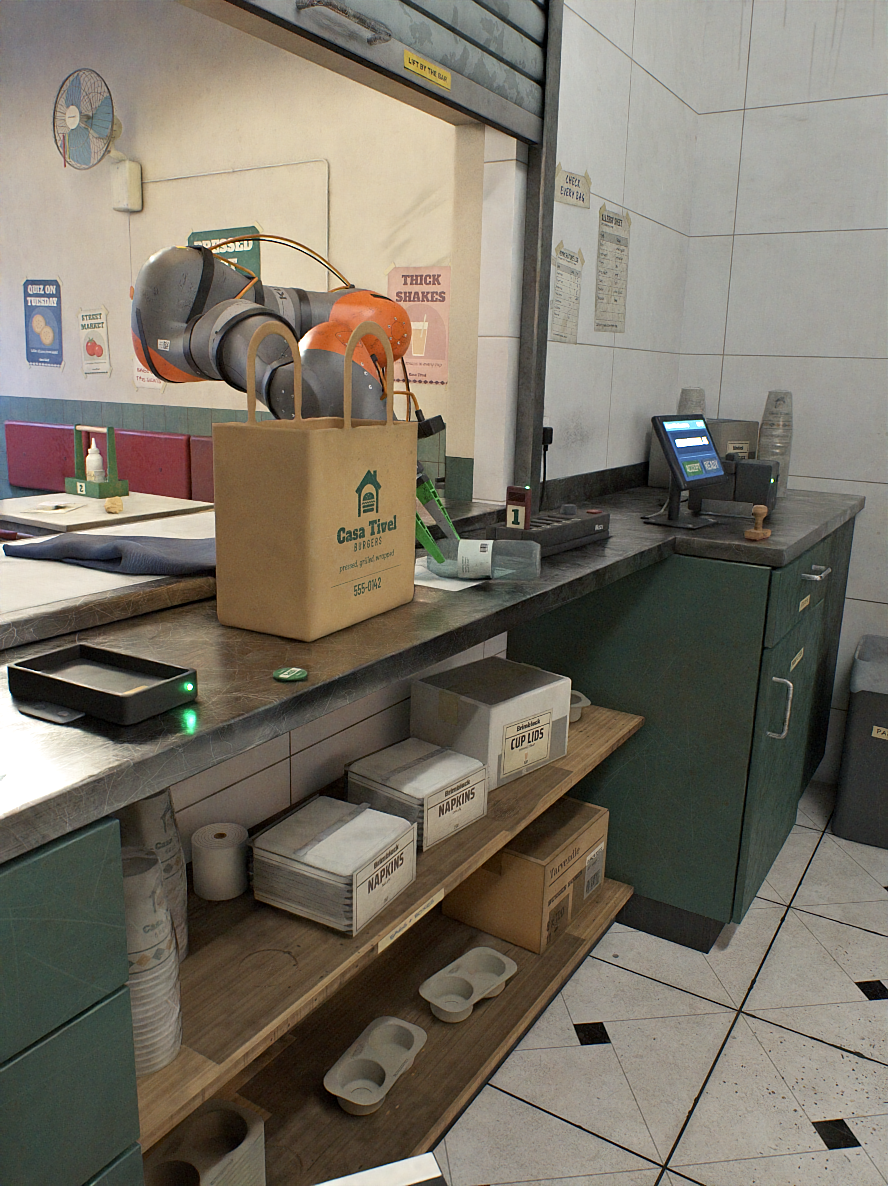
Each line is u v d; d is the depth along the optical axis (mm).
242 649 1057
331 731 1617
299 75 3485
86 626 1111
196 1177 1146
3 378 4806
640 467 2706
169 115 3870
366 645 1086
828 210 2608
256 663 1009
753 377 2801
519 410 2024
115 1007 773
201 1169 1143
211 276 1568
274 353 1442
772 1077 1657
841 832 2533
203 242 3889
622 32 2218
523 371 2002
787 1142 1513
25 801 677
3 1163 696
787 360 2740
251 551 1102
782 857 2436
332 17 1287
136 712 824
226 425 1085
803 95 2588
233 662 1010
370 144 3373
